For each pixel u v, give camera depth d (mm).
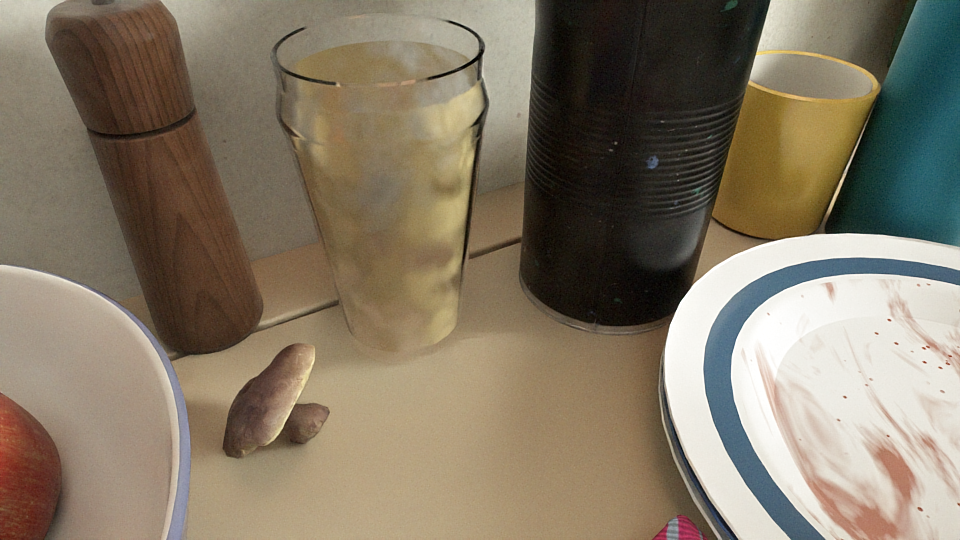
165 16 247
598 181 285
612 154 275
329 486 267
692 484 244
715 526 230
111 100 244
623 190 284
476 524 253
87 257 339
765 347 300
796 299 321
